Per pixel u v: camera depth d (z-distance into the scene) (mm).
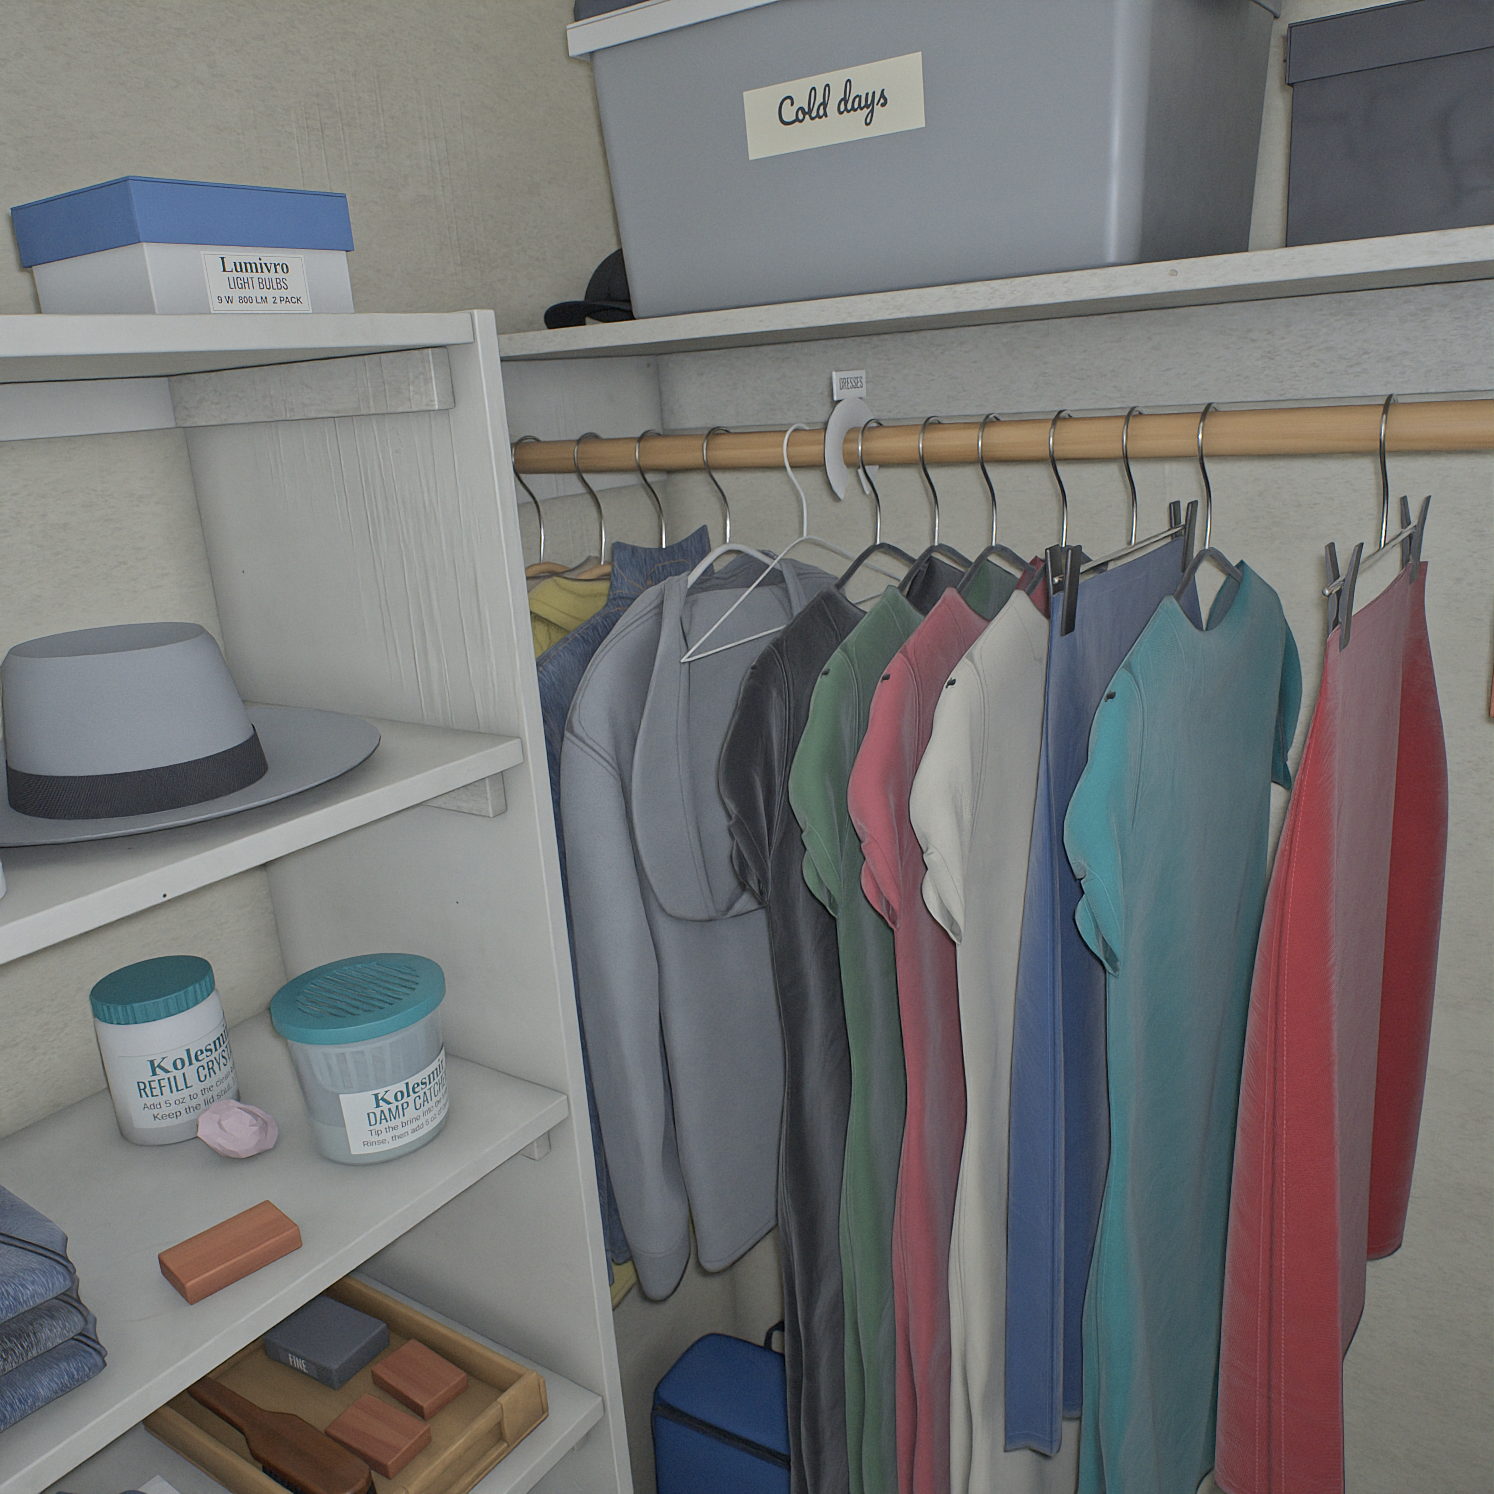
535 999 1037
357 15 1199
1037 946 915
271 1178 960
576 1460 1184
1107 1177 959
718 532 1611
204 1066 1016
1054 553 898
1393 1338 1385
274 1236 864
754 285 1091
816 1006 1138
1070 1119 1018
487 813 981
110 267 747
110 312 759
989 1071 1020
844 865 1018
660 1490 1769
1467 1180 1294
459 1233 1194
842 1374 1230
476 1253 1186
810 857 985
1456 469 1133
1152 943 953
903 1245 1085
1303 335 1157
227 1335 805
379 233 1245
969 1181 1027
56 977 1065
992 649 945
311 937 1203
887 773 939
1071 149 911
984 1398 1076
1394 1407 1406
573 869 1136
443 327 858
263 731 1013
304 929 1206
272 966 1236
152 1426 1116
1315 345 1153
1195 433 952
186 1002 1000
